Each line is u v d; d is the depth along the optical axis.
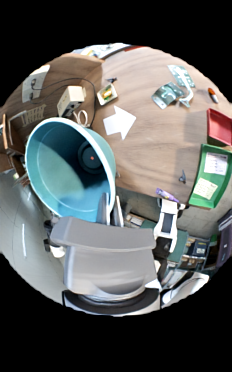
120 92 0.164
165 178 0.256
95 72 0.119
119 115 0.223
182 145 0.165
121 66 0.078
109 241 0.053
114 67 0.087
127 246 0.055
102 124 0.285
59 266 0.980
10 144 0.122
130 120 0.215
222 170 0.094
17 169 0.528
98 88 0.179
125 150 0.297
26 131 0.325
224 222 0.320
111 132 0.284
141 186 0.348
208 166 0.131
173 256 0.792
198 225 0.883
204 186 0.162
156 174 0.271
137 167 0.308
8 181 1.032
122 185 0.426
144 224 1.590
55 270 0.704
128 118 0.214
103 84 0.160
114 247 0.051
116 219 0.089
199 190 0.180
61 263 1.170
